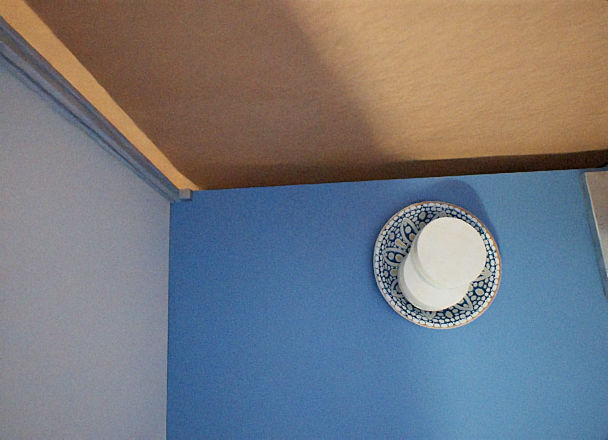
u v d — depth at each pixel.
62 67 0.445
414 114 0.594
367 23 0.401
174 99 0.522
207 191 0.719
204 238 0.700
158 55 0.433
